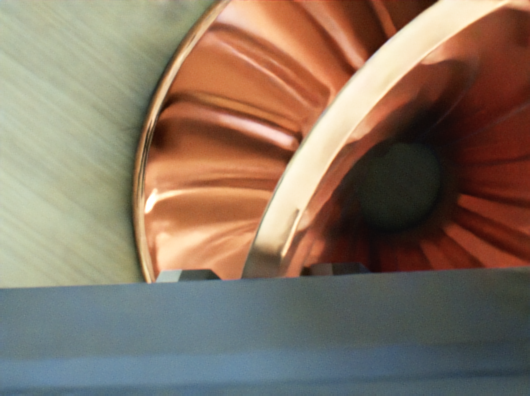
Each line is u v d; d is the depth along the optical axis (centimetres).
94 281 28.1
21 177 27.4
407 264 28.5
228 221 28.1
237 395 13.7
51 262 27.8
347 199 25.2
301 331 14.5
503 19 20.8
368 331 14.4
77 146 27.5
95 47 27.3
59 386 14.0
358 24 28.1
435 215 29.3
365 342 14.1
